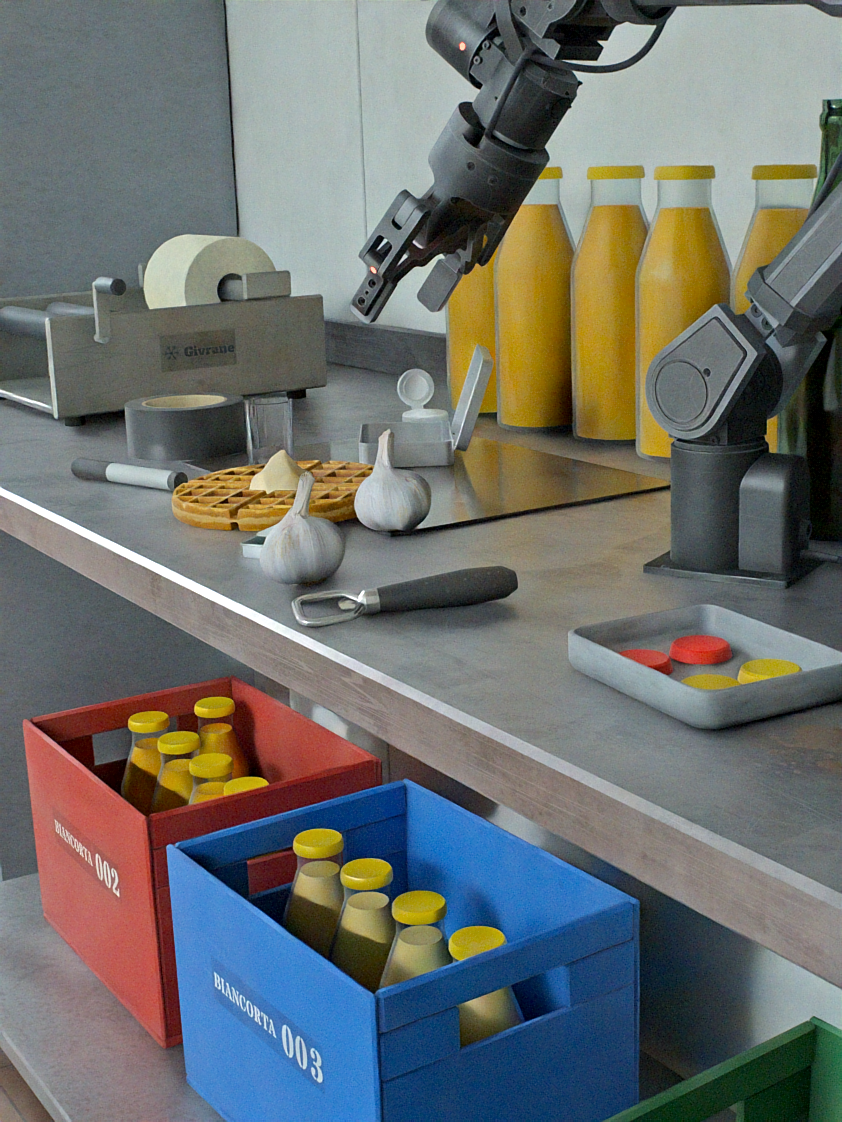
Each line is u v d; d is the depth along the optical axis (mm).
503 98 1090
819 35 1398
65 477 1476
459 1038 1431
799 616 971
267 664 1010
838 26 1378
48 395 1856
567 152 1723
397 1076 1401
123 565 1197
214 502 1280
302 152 2213
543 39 1079
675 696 796
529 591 1046
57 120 2235
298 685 977
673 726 796
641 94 1608
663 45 1569
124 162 2298
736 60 1488
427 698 854
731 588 1036
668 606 1002
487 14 1108
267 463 1307
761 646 888
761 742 771
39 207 2245
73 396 1735
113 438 1673
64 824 2003
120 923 1880
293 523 1067
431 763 856
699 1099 1228
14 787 2388
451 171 1128
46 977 1999
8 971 2017
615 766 748
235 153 2385
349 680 920
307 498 1073
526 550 1152
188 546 1199
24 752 2386
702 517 1056
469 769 824
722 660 879
